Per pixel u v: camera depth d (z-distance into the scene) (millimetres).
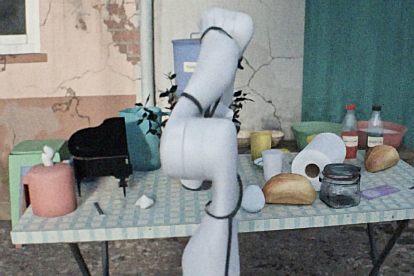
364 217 1304
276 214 1253
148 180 1443
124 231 1117
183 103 739
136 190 1355
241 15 908
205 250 723
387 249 1558
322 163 1404
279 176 1304
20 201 2336
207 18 878
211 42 839
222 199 705
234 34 901
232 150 700
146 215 1192
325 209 1304
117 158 1260
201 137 678
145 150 1500
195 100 758
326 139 1529
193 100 754
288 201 1297
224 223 721
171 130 682
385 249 1566
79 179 1234
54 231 1063
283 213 1262
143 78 2681
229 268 749
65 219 1127
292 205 1319
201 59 815
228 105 1022
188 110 744
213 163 681
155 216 1191
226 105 1015
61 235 1071
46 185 1105
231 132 699
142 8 2575
